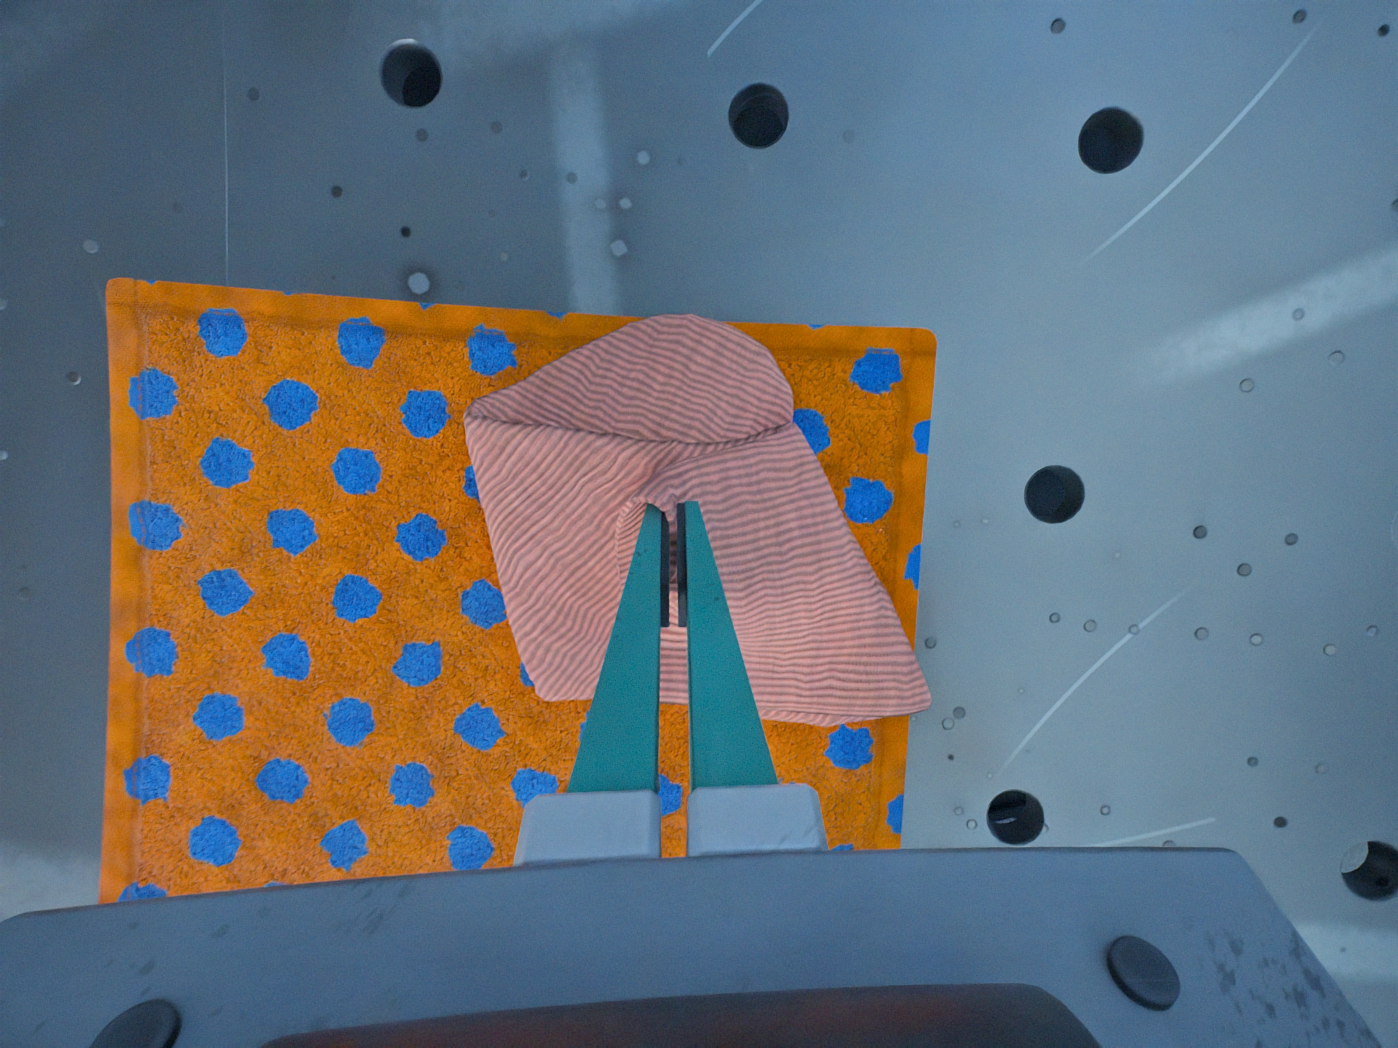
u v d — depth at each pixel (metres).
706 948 0.079
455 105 0.219
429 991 0.075
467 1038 0.061
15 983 0.076
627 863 0.086
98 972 0.077
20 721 0.236
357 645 0.228
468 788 0.231
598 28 0.217
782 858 0.087
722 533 0.194
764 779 0.112
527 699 0.229
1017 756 0.231
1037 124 0.216
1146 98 0.215
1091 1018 0.076
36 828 0.239
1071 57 0.215
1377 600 0.225
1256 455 0.222
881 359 0.218
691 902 0.082
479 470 0.205
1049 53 0.215
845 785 0.229
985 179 0.218
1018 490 0.225
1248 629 0.227
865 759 0.228
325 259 0.223
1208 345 0.220
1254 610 0.226
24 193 0.224
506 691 0.229
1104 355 0.221
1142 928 0.083
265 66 0.219
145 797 0.233
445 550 0.225
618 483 0.200
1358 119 0.215
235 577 0.227
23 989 0.076
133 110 0.221
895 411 0.219
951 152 0.217
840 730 0.227
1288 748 0.229
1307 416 0.221
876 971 0.078
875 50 0.216
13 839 0.239
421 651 0.228
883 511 0.222
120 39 0.220
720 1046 0.059
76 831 0.239
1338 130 0.215
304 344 0.221
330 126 0.220
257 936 0.079
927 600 0.228
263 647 0.229
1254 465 0.223
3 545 0.232
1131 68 0.215
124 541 0.227
